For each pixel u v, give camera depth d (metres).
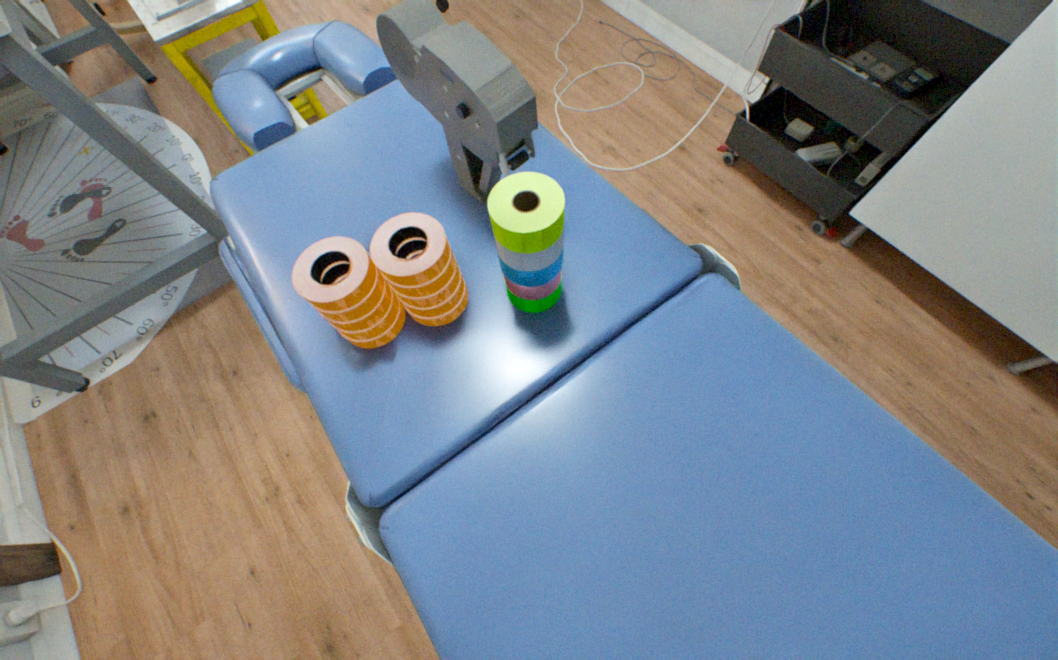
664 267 0.507
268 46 0.764
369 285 0.418
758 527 0.394
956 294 1.226
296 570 1.050
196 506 1.124
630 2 1.752
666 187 1.437
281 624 1.007
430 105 0.460
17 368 1.105
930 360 1.156
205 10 1.173
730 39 1.519
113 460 1.186
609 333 0.481
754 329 0.470
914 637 0.355
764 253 1.316
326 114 1.546
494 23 1.833
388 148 0.609
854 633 0.359
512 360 0.473
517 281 0.432
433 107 0.458
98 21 1.593
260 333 1.314
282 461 1.157
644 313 0.494
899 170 1.000
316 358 0.488
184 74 1.222
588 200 0.552
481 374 0.469
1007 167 0.844
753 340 0.465
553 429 0.441
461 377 0.469
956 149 0.892
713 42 1.577
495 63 0.380
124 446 1.200
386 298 0.451
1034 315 0.953
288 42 0.768
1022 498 1.015
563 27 1.795
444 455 0.441
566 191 0.560
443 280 0.434
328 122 0.638
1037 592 0.362
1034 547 0.375
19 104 1.768
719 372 0.453
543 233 0.359
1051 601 0.360
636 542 0.395
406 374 0.474
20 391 1.277
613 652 0.364
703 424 0.433
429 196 0.570
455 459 0.439
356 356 0.486
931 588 0.368
